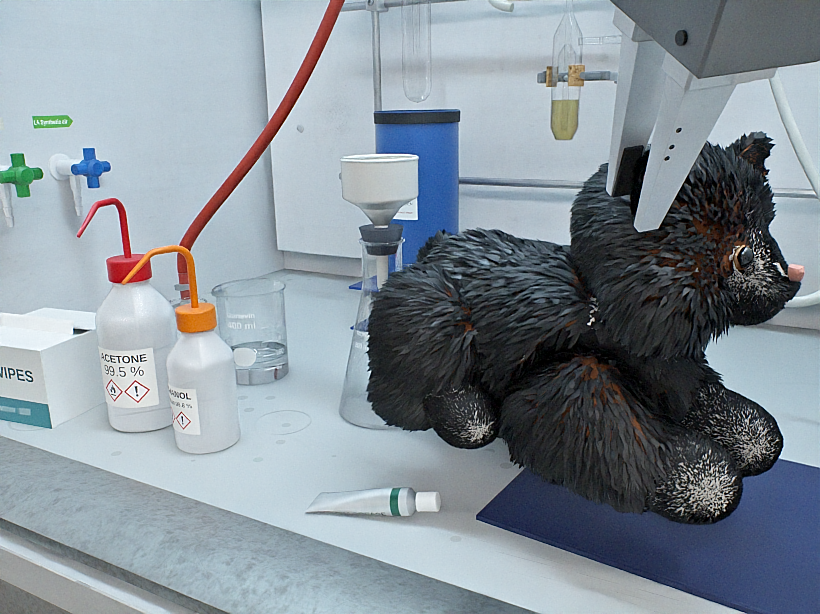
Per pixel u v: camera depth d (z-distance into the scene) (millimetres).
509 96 1068
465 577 491
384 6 1072
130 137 1070
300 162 1282
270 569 460
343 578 455
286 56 1241
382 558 502
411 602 432
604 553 506
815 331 987
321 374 865
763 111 914
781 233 938
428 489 603
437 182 957
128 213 1083
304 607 430
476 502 583
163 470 644
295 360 914
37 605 587
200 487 614
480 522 555
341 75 1198
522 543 527
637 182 376
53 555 524
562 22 1006
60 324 765
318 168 1266
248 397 801
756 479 600
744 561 494
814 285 934
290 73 1246
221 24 1206
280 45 1242
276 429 721
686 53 278
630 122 367
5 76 895
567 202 1065
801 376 830
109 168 961
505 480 615
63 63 962
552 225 1085
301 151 1275
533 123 1061
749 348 926
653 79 351
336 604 428
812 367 857
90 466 615
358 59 1175
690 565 491
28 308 957
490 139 1099
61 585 506
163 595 466
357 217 1252
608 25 978
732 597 459
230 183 1069
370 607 423
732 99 927
